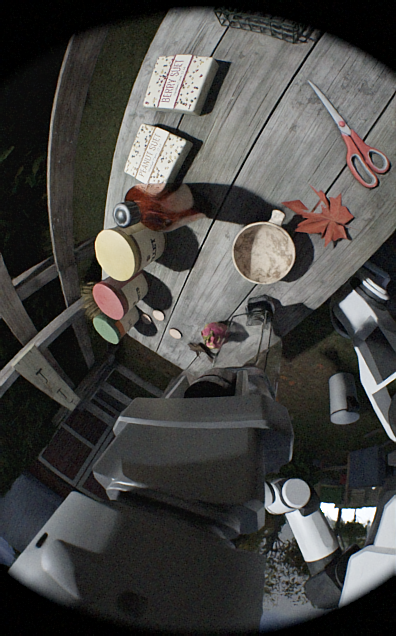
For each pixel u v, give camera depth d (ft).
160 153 0.800
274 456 0.261
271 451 0.259
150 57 0.353
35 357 2.772
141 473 0.190
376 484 4.628
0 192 1.920
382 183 0.519
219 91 0.509
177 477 0.183
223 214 1.058
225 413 0.288
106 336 1.911
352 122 0.384
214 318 1.694
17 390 3.734
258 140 0.672
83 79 0.681
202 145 0.785
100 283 1.348
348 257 0.893
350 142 0.456
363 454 6.659
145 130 0.707
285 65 0.284
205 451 0.223
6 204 2.299
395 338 0.820
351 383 3.988
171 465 0.206
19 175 2.263
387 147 0.371
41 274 2.538
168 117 0.689
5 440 4.620
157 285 1.692
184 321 1.881
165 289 1.688
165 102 0.556
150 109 0.637
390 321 1.029
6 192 2.208
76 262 3.317
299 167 0.695
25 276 2.319
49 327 3.168
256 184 0.857
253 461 0.191
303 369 4.952
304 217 0.853
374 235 0.726
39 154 2.271
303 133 0.552
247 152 0.742
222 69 0.393
